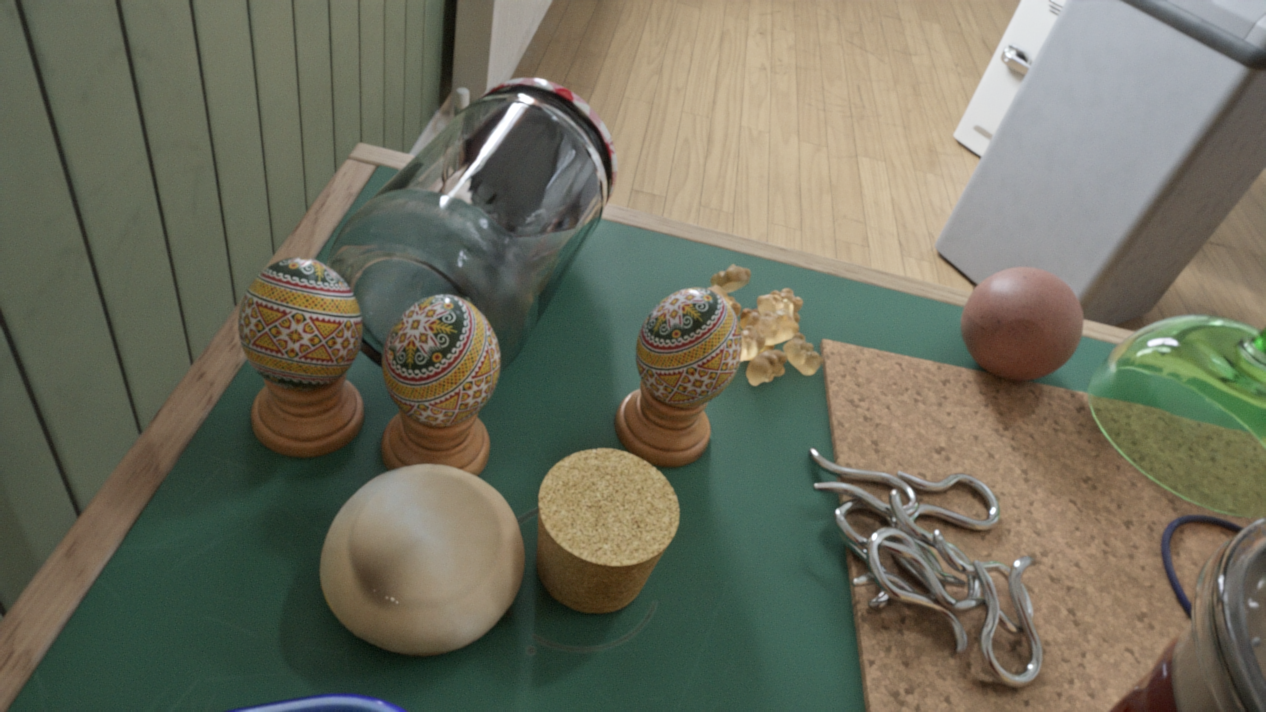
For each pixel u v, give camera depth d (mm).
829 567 361
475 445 355
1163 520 414
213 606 297
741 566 352
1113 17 1469
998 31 3066
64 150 619
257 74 886
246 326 310
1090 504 412
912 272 1835
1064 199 1618
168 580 300
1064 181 1610
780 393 431
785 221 1880
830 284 508
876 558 340
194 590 299
